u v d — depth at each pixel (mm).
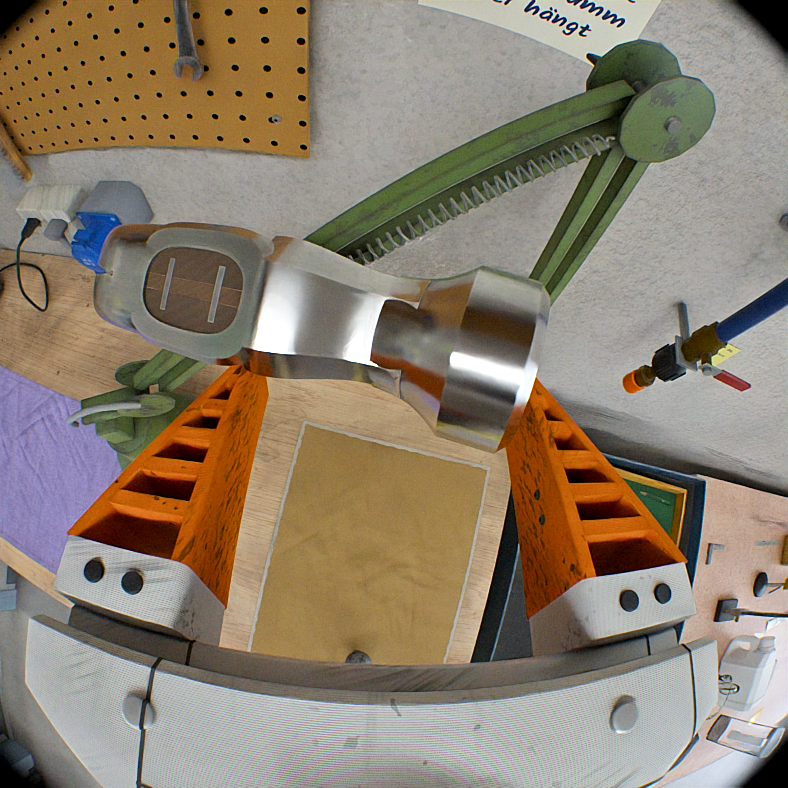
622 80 110
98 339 536
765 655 477
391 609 486
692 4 90
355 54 213
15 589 1076
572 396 685
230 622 457
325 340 85
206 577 70
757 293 294
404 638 476
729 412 555
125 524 74
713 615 651
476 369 75
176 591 58
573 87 197
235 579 474
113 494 69
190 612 61
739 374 441
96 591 54
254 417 106
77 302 548
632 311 412
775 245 228
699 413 598
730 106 145
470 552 517
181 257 84
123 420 317
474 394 76
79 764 847
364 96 250
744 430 599
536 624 79
